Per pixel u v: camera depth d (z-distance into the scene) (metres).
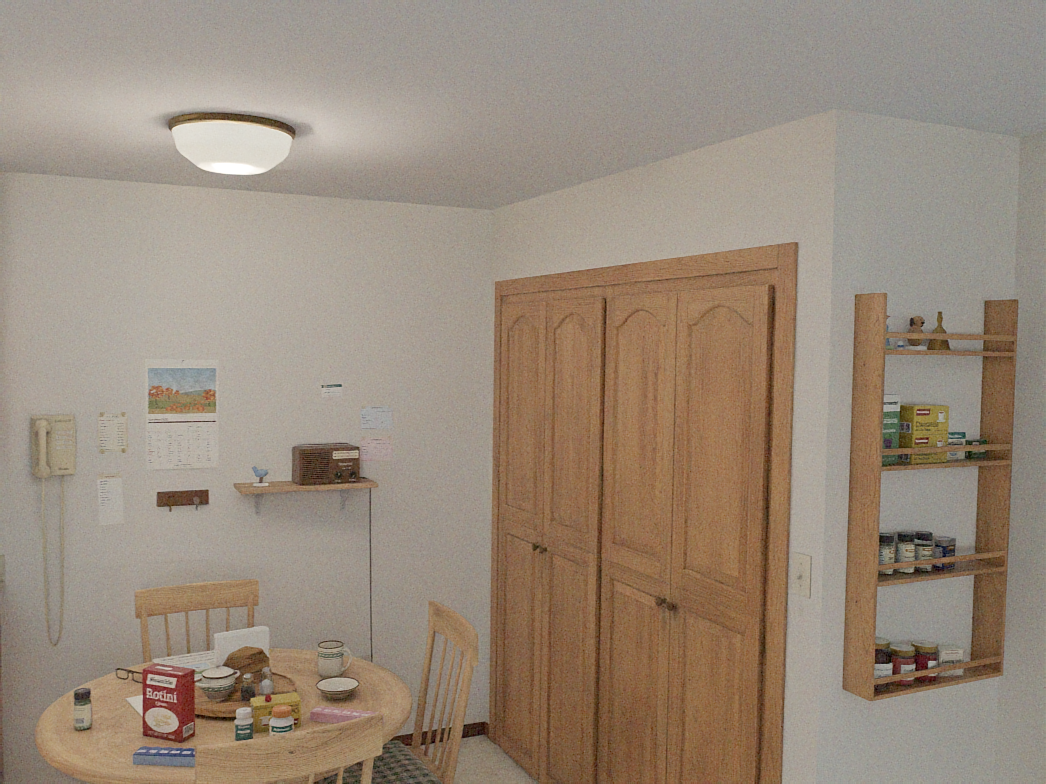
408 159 3.245
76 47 2.048
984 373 2.740
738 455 2.812
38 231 3.641
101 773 2.394
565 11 1.788
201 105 2.540
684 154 3.072
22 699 3.701
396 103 2.491
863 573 2.510
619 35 1.922
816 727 2.557
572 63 2.117
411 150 3.093
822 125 2.518
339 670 3.119
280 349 4.051
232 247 3.947
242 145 2.663
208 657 3.246
